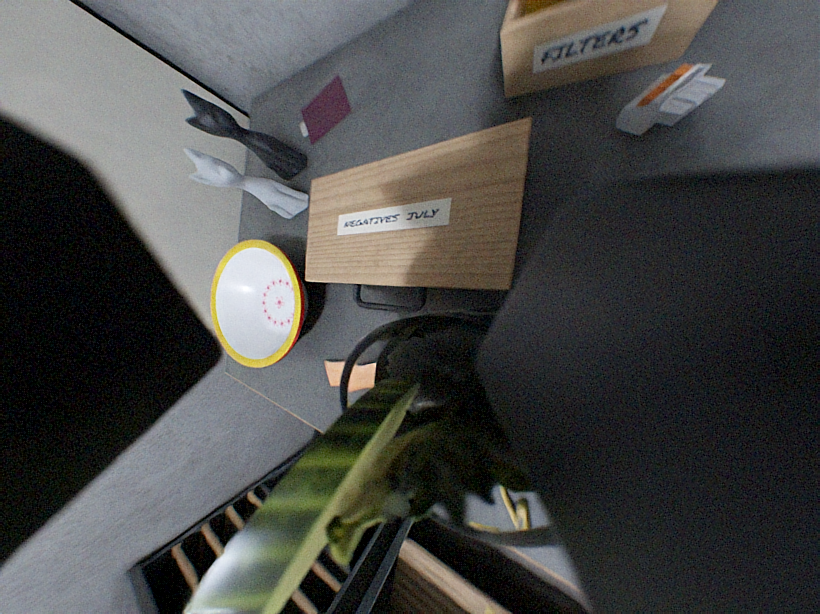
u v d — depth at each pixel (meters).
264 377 0.340
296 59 0.283
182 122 0.316
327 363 0.265
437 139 0.200
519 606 0.971
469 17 0.185
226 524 1.031
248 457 1.118
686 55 0.126
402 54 0.217
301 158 0.280
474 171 0.140
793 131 0.109
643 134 0.134
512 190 0.129
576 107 0.150
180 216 0.334
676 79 0.111
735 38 0.117
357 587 0.899
